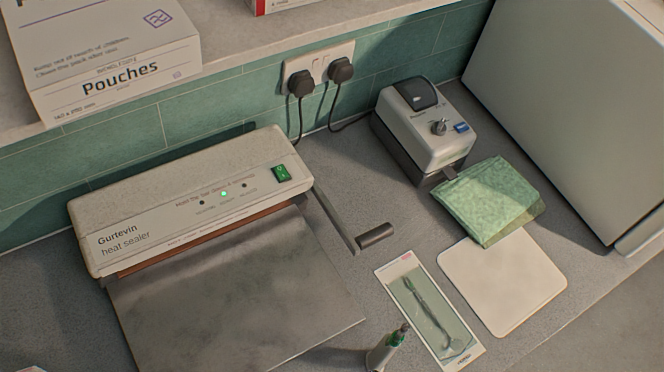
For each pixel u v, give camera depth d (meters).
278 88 0.929
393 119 1.025
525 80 1.046
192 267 0.848
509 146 1.151
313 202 1.007
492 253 0.987
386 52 1.017
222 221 0.831
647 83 0.801
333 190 1.028
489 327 0.900
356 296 0.909
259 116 0.965
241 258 0.868
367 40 0.954
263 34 0.528
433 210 1.029
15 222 0.823
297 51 0.876
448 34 1.082
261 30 0.531
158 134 0.854
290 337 0.803
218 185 0.853
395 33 0.981
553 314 0.930
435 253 0.975
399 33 0.988
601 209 0.988
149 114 0.805
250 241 0.888
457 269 0.959
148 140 0.852
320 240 0.963
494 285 0.948
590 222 1.026
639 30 0.778
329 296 0.849
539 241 1.017
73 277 0.861
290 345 0.795
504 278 0.959
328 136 1.103
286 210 0.931
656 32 0.771
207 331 0.791
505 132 1.173
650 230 0.898
